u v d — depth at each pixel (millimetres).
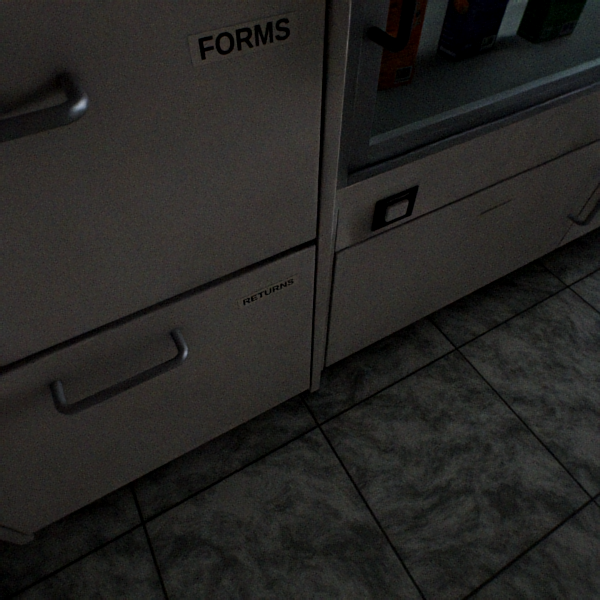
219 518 719
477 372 877
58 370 406
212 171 335
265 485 749
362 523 713
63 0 219
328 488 746
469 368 882
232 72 288
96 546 695
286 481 753
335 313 643
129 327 413
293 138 351
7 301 326
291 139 351
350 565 678
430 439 796
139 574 672
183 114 291
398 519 716
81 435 501
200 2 249
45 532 708
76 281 344
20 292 326
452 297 835
